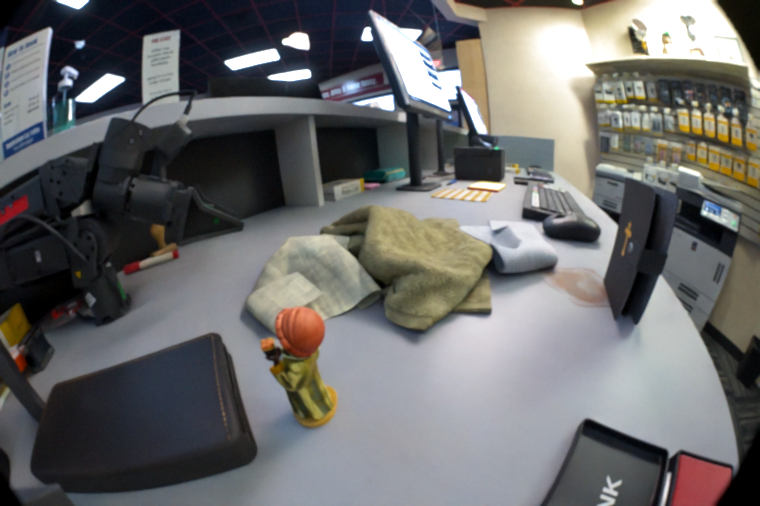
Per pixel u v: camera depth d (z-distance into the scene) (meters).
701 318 0.466
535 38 1.549
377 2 2.512
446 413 0.112
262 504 0.065
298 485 0.078
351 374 0.146
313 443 0.101
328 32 3.457
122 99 2.943
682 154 0.696
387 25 0.476
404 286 0.191
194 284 0.276
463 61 2.177
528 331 0.158
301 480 0.080
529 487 0.060
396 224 0.271
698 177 0.472
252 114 0.400
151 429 0.070
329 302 0.215
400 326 0.186
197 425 0.080
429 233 0.301
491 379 0.127
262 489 0.073
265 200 0.659
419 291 0.190
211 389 0.103
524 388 0.114
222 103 0.341
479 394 0.119
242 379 0.141
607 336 0.127
